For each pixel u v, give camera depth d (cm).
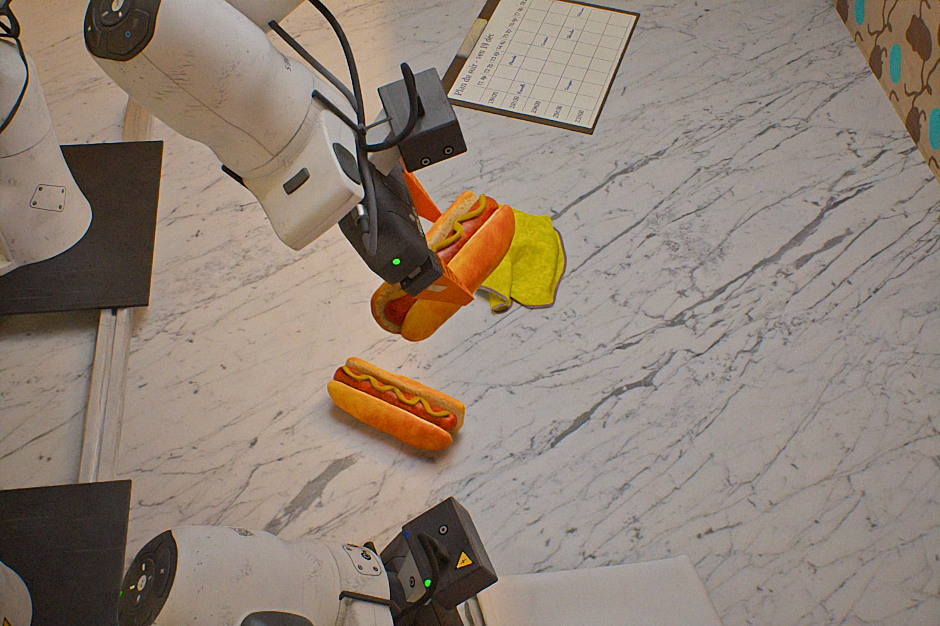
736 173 160.8
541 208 154.2
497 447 127.4
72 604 108.4
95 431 122.8
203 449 125.5
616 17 185.3
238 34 75.9
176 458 124.6
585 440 128.5
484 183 157.1
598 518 121.7
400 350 136.3
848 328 141.8
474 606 107.1
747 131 167.3
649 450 128.0
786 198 157.7
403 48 177.7
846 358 138.4
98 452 121.6
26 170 131.7
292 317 139.1
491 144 162.9
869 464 128.0
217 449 125.6
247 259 145.4
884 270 149.0
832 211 156.3
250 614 77.6
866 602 116.3
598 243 150.1
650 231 152.1
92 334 135.9
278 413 129.2
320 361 134.6
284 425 128.1
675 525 121.5
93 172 149.7
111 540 113.2
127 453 124.7
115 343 131.1
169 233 148.0
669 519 122.0
